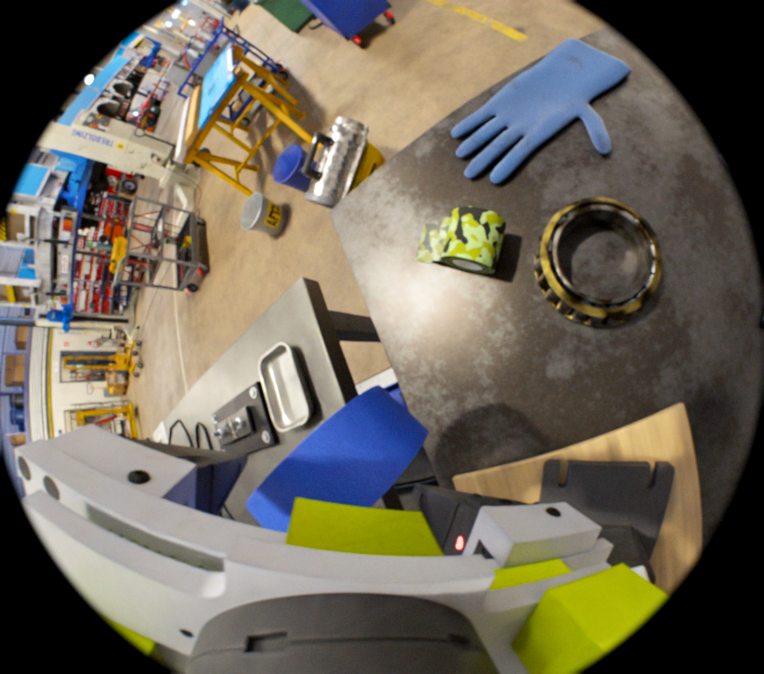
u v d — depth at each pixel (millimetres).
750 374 114
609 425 196
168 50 9735
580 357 215
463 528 83
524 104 229
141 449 60
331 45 1797
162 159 2551
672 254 164
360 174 1329
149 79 10854
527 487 227
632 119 168
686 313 158
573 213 189
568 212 193
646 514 152
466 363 277
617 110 176
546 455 221
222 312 2388
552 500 204
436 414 293
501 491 240
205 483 74
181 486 56
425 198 307
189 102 1688
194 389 672
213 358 2478
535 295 240
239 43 1555
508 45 970
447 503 99
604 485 179
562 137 216
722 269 133
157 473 54
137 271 5604
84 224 3484
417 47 1294
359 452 116
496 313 261
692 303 154
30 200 1659
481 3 1011
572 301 193
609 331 201
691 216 148
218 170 1728
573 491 194
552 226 200
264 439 443
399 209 327
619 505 169
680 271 160
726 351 132
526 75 217
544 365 234
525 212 244
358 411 130
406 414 152
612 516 170
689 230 151
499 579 52
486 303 267
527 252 244
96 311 6529
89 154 1914
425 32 1257
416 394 308
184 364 2994
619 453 182
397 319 325
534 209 239
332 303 1588
